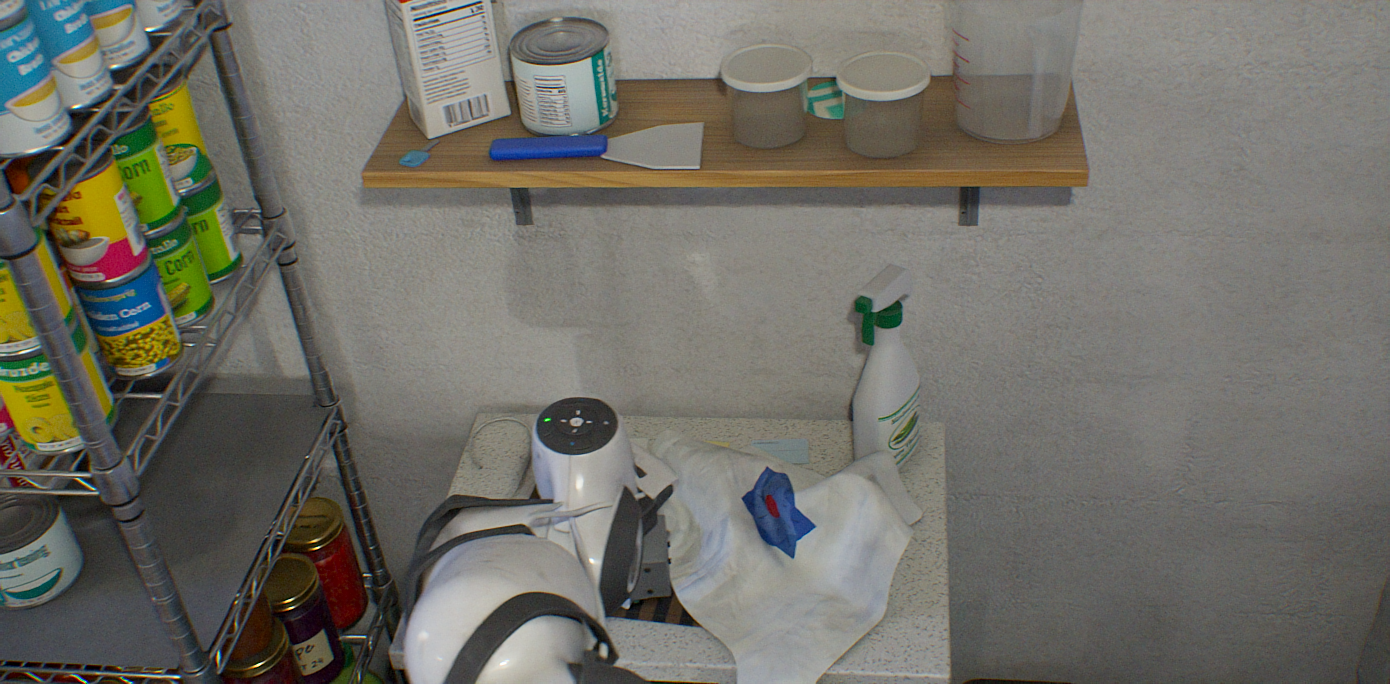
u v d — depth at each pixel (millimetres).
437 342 1818
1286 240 1585
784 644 1486
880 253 1659
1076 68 1491
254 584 1574
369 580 2022
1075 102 1442
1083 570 1924
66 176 1279
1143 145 1535
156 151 1373
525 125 1478
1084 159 1351
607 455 1169
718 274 1703
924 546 1595
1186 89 1491
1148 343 1690
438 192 1680
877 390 1618
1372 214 1553
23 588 1531
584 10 1517
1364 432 1731
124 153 1344
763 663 1474
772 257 1679
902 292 1582
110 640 1502
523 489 1719
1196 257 1612
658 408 1841
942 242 1640
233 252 1532
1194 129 1517
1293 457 1767
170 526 1637
